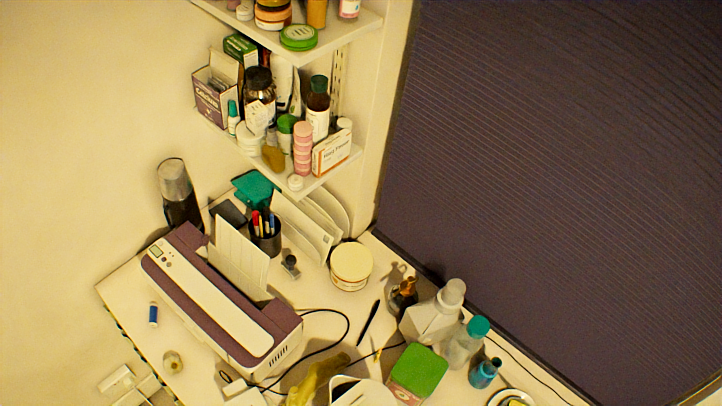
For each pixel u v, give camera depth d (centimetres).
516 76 70.8
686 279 64.9
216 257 113.0
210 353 106.3
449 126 86.8
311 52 67.9
